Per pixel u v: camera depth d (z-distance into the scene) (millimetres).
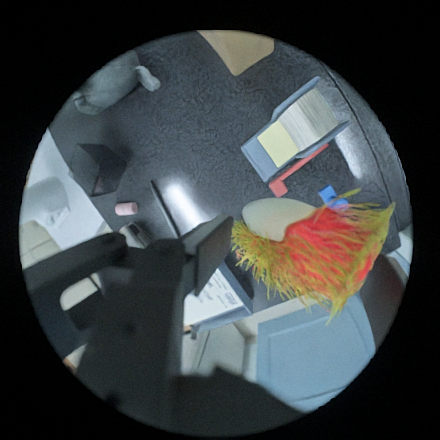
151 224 418
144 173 374
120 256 51
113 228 452
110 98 280
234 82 274
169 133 331
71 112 357
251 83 269
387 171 262
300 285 63
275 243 72
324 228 60
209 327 443
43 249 1641
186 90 295
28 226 1565
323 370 960
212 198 359
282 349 1281
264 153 256
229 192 347
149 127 335
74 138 382
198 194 363
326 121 200
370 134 250
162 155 350
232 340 1575
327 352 1044
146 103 318
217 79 277
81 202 575
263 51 228
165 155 349
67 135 383
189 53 268
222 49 203
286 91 261
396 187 266
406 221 279
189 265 55
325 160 286
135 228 415
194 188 361
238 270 408
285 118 221
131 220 428
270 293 411
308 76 243
